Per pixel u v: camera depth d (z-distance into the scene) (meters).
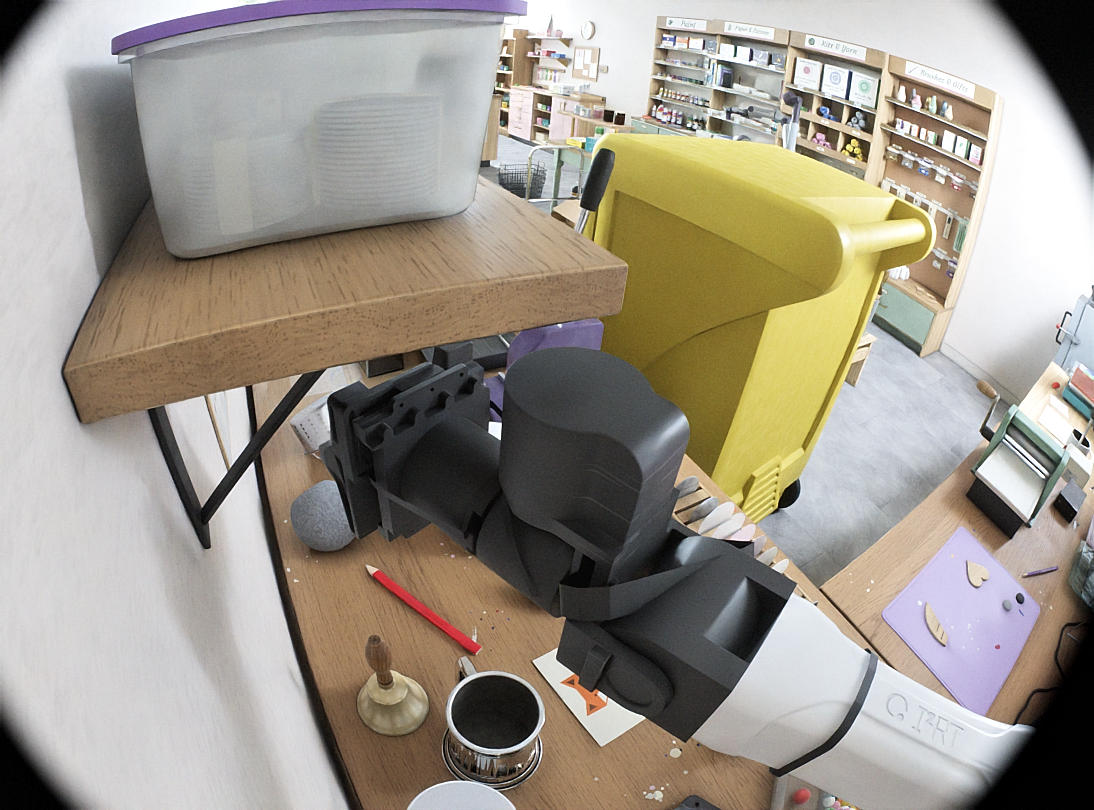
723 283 1.119
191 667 0.181
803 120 4.106
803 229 0.901
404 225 0.222
